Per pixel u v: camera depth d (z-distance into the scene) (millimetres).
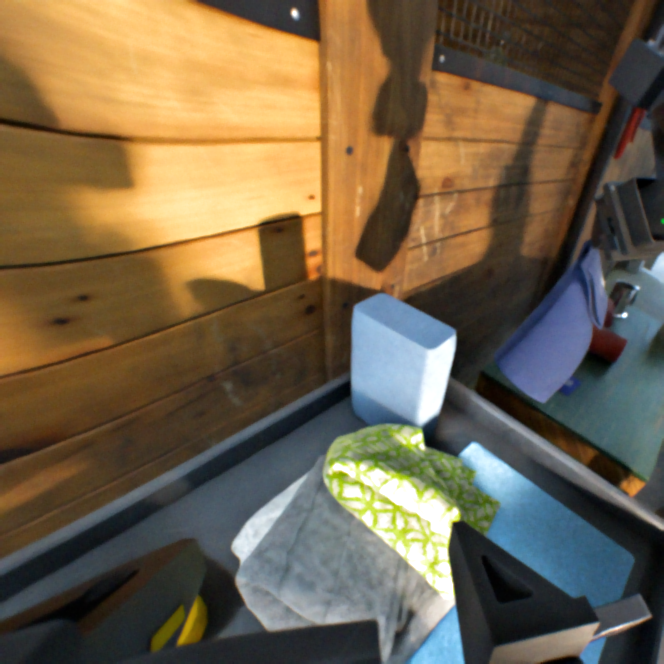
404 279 965
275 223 594
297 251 659
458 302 1277
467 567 106
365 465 296
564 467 430
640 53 273
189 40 388
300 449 420
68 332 439
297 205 605
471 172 930
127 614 74
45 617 72
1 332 399
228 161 479
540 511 402
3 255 371
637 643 309
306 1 444
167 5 368
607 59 1191
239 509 350
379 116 604
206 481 366
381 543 291
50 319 420
